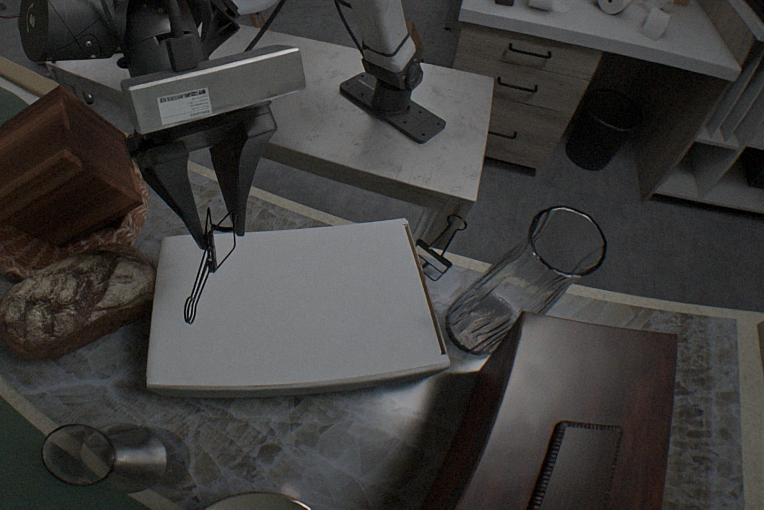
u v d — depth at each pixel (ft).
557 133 4.036
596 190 4.143
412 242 1.250
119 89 2.775
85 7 0.842
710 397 0.482
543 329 0.731
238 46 3.103
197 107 0.666
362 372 0.878
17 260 1.498
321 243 1.280
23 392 1.018
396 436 0.825
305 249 1.267
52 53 0.823
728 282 2.292
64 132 1.409
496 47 4.014
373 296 1.085
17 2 10.891
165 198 1.004
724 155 2.959
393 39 1.849
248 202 1.749
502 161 4.892
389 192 1.995
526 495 0.365
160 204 1.775
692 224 3.178
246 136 0.814
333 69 2.754
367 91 2.477
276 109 2.474
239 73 0.690
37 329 1.009
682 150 3.198
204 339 1.024
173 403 1.012
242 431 0.914
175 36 0.686
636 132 4.591
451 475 0.557
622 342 0.609
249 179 0.924
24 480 0.474
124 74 2.921
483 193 4.547
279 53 0.717
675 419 0.492
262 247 1.292
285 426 0.917
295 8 9.145
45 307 1.074
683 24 3.188
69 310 1.062
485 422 0.598
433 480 0.657
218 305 1.121
